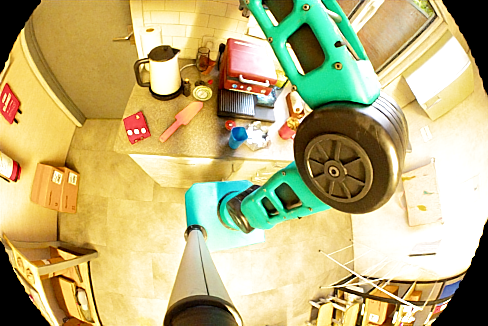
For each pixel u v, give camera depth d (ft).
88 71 2.683
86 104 3.749
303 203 0.595
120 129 1.951
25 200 1.627
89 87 3.168
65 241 2.851
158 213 4.265
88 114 4.229
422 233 2.818
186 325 0.166
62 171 2.988
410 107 3.631
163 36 2.198
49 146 2.812
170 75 1.977
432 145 2.879
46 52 1.502
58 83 2.530
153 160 2.294
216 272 0.466
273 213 0.995
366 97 0.285
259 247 4.721
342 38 0.286
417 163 3.445
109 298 2.750
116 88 3.505
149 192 4.392
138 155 2.118
